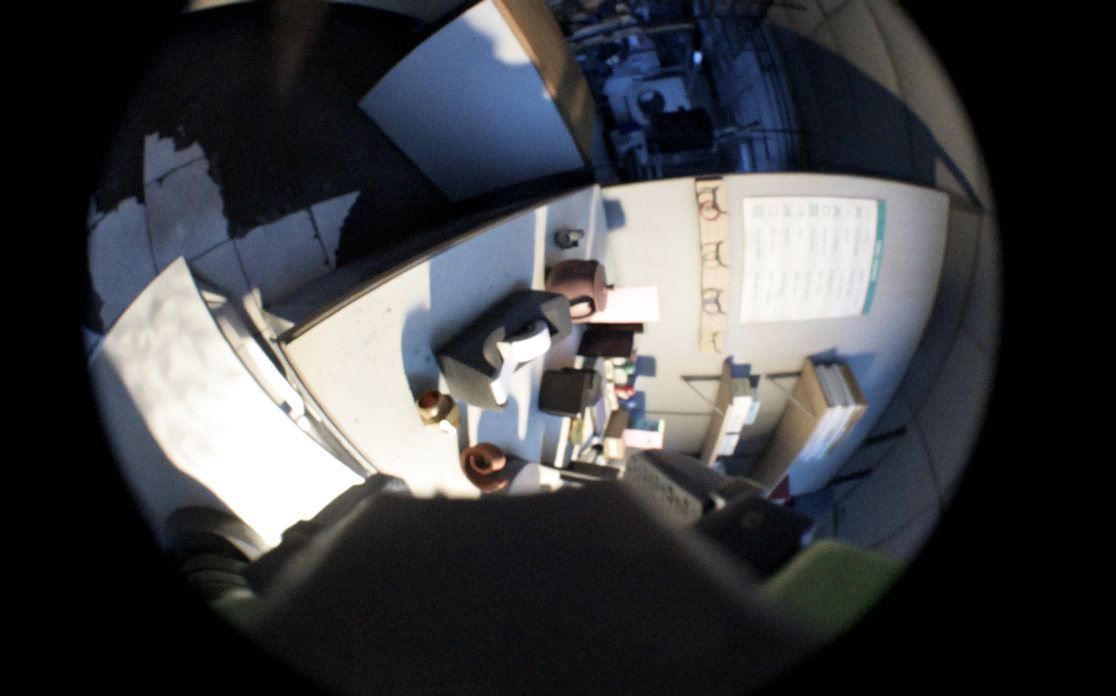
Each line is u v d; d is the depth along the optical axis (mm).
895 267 323
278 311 310
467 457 221
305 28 427
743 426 835
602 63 2501
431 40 581
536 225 376
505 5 490
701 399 869
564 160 1029
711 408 867
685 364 836
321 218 762
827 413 419
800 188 450
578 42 2084
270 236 583
